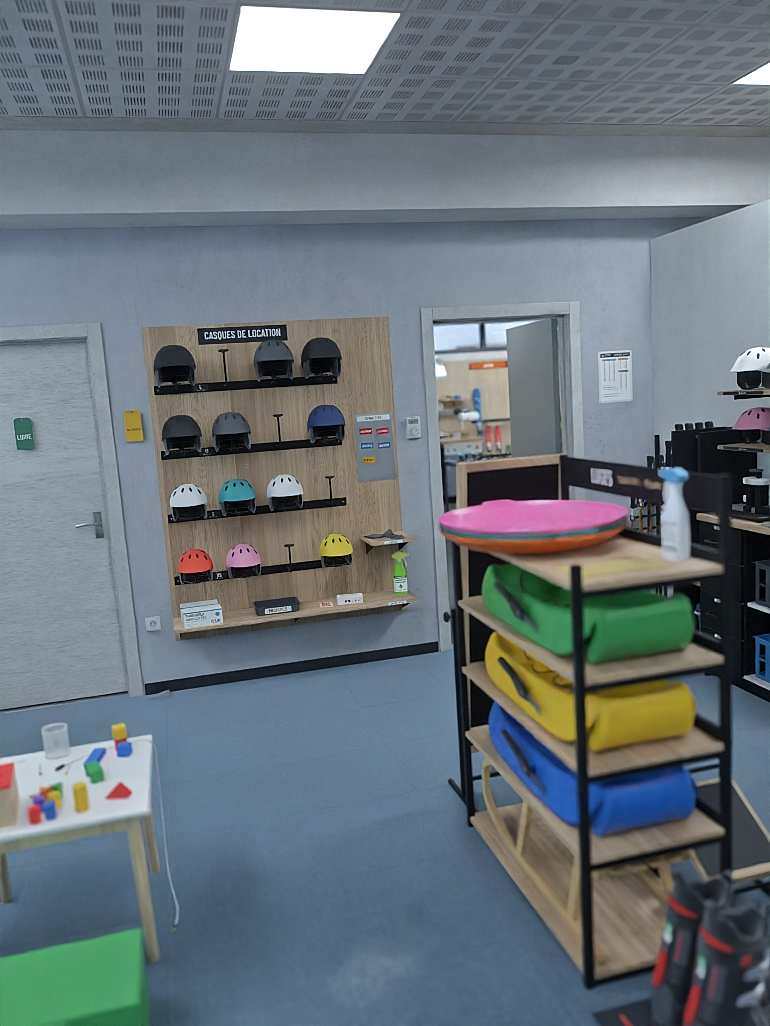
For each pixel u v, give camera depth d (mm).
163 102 3754
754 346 4462
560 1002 2243
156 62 3311
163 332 4595
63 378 4599
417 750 3862
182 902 2808
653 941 2392
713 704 4160
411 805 3357
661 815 2313
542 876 2686
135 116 3911
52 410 4606
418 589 5193
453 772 3618
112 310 4531
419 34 3215
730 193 4994
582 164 4734
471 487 3124
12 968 2195
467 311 5026
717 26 3342
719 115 4509
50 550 4699
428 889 2788
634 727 2245
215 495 4783
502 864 2852
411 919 2636
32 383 4562
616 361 5328
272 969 2449
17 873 3054
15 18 2864
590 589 2121
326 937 2577
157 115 3917
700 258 4822
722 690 2272
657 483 2485
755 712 4031
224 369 4538
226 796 3539
